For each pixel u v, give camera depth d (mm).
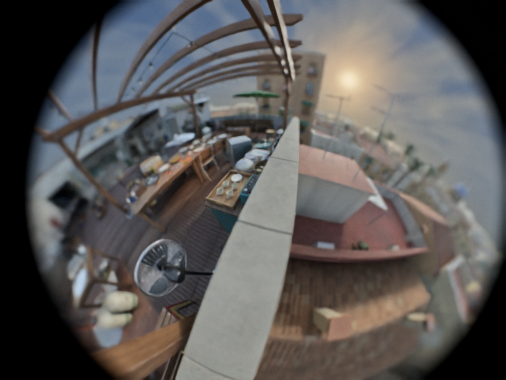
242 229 497
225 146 2666
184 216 1605
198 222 1569
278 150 1175
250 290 298
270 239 470
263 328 181
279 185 739
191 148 2146
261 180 767
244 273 348
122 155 2646
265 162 1267
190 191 2072
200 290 826
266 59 918
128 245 814
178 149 2477
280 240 468
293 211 590
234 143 1953
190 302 660
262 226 517
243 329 171
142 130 3268
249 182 849
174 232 1342
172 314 292
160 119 2724
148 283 585
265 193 678
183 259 508
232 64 1014
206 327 147
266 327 185
